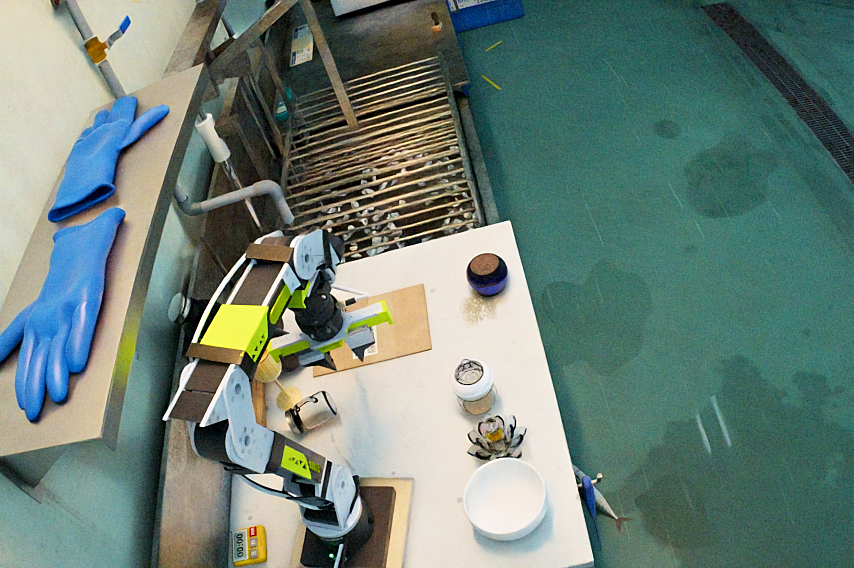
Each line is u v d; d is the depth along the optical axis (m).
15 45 0.876
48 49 0.973
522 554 0.995
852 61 2.863
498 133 3.080
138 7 1.350
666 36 3.323
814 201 2.356
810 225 2.289
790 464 1.758
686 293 2.250
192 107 0.992
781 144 2.599
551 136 2.974
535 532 1.014
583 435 2.016
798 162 2.508
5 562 0.653
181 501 1.016
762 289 2.173
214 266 1.385
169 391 1.192
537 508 1.018
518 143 2.996
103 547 0.862
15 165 0.854
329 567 1.033
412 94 1.905
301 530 1.094
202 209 1.387
